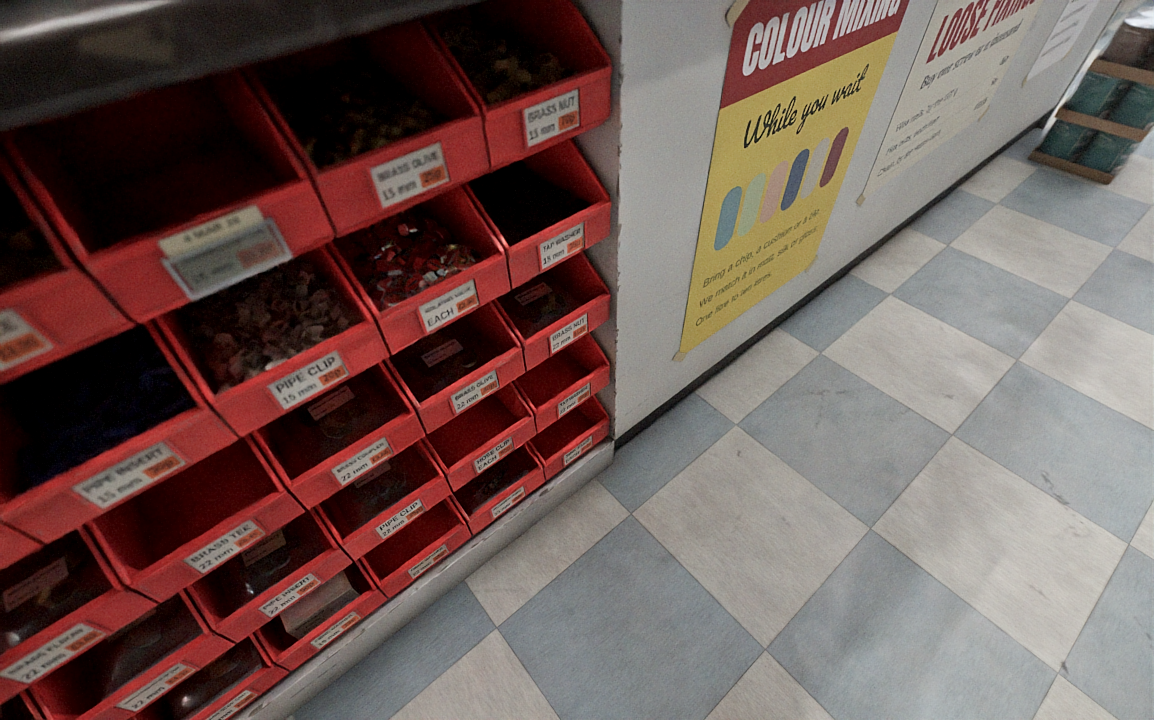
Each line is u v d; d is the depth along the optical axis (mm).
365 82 551
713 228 800
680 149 646
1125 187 1629
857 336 1266
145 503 614
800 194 927
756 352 1245
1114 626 838
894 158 1120
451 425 849
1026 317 1285
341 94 545
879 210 1248
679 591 898
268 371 469
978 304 1321
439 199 624
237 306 580
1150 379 1150
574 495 1022
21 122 262
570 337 734
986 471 1022
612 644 849
